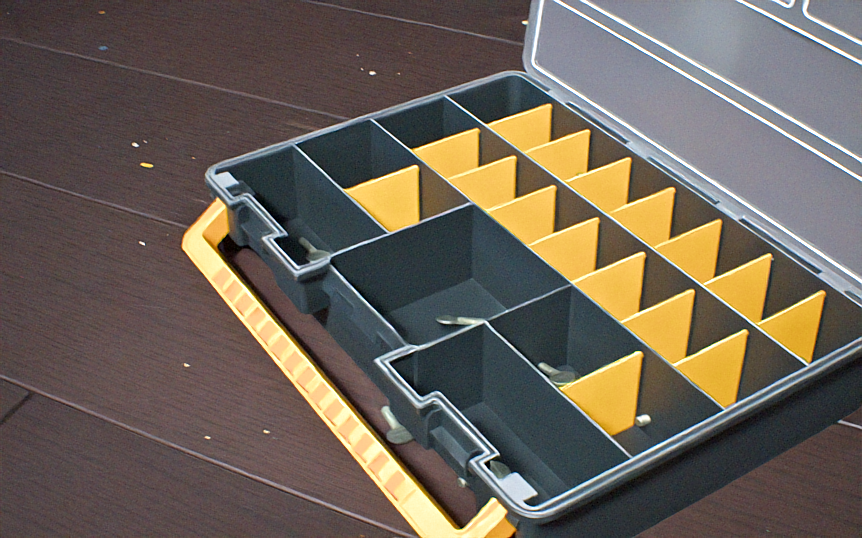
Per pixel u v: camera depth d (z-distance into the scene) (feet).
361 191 3.114
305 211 3.307
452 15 4.396
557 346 2.810
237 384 2.828
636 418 2.630
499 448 2.641
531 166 3.167
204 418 2.738
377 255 2.911
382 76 4.026
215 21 4.395
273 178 3.256
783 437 2.584
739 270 2.803
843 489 2.527
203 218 3.118
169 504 2.529
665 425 2.591
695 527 2.457
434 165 3.303
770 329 2.675
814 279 2.752
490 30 4.292
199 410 2.759
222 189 3.071
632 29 3.170
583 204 3.019
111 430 2.708
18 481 2.582
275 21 4.382
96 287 3.133
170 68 4.106
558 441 2.518
